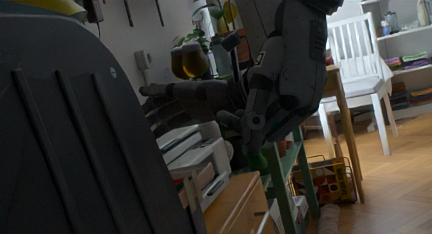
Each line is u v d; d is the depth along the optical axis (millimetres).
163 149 1022
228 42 713
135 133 374
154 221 352
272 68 500
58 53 311
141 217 343
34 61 286
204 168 753
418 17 4478
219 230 904
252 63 2164
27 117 264
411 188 2661
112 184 322
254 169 2057
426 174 2819
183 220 403
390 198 2598
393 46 4630
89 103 327
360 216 2464
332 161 2707
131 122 373
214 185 1065
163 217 373
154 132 858
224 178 1139
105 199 307
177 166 1007
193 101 801
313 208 2581
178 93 799
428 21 4351
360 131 4383
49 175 266
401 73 4652
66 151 287
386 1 4579
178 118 859
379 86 3501
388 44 4637
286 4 514
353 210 2568
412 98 4666
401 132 3956
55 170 268
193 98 791
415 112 4439
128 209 330
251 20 684
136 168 358
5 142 243
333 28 3896
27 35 287
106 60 368
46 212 255
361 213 2499
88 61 343
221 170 1193
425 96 4390
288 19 508
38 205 251
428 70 4590
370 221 2370
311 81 509
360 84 3587
